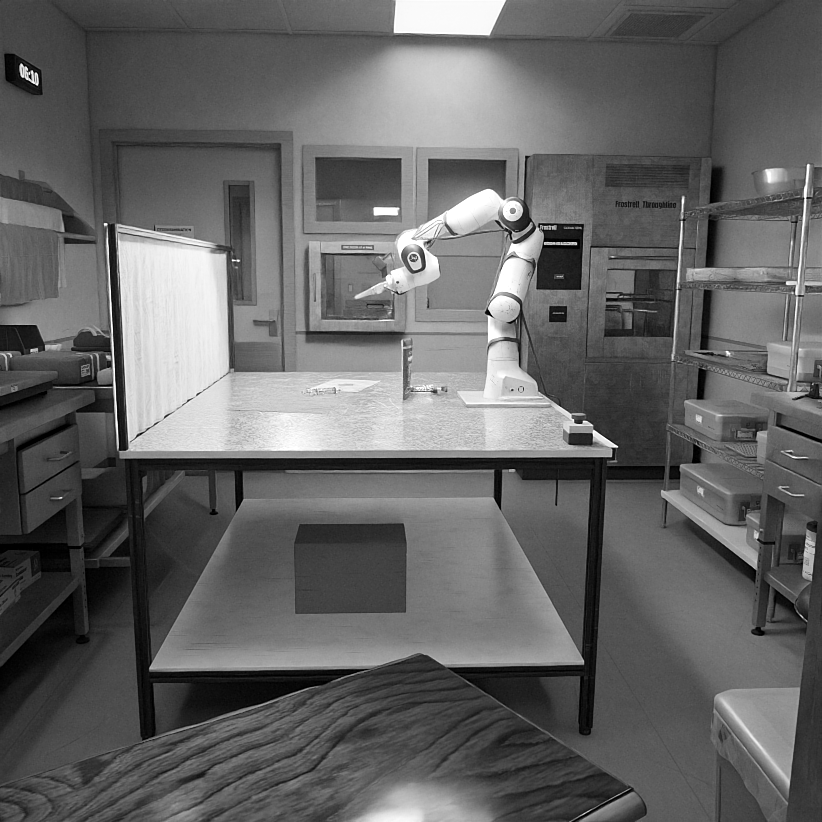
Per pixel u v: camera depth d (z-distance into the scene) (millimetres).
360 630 2452
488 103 5010
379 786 1523
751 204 3200
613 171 4870
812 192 2792
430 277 2970
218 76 4911
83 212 4824
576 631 2989
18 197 3579
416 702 1827
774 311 4303
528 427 2461
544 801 1482
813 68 3899
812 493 2517
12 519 2293
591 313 5011
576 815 1443
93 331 4124
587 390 5093
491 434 2347
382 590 2567
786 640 2921
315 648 2330
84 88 4821
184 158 5044
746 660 2766
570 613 3149
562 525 4266
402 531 2655
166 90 4910
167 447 2130
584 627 2272
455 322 5232
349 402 2910
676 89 5046
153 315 2451
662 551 3871
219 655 2279
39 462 2380
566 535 4101
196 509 4491
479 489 4972
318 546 2531
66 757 2171
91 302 4970
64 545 3049
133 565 2149
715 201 5056
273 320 5188
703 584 3456
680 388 5118
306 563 2539
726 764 1424
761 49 4432
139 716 2224
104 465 5200
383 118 4997
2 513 2289
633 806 1486
